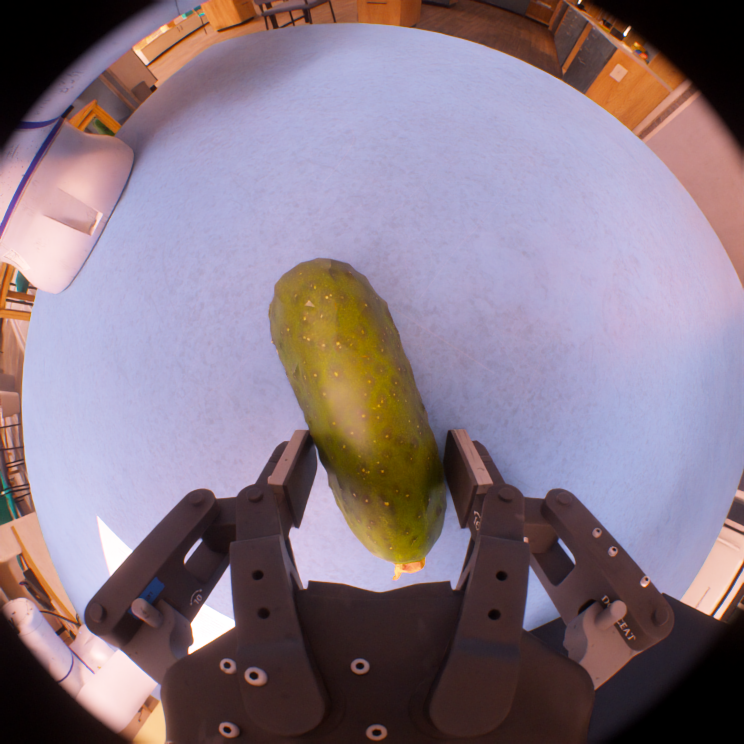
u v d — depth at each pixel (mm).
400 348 100
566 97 116
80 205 98
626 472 127
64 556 155
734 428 116
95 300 136
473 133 124
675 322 121
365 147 127
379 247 129
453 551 132
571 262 125
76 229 105
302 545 134
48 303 140
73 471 143
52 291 125
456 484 91
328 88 125
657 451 125
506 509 61
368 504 86
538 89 117
